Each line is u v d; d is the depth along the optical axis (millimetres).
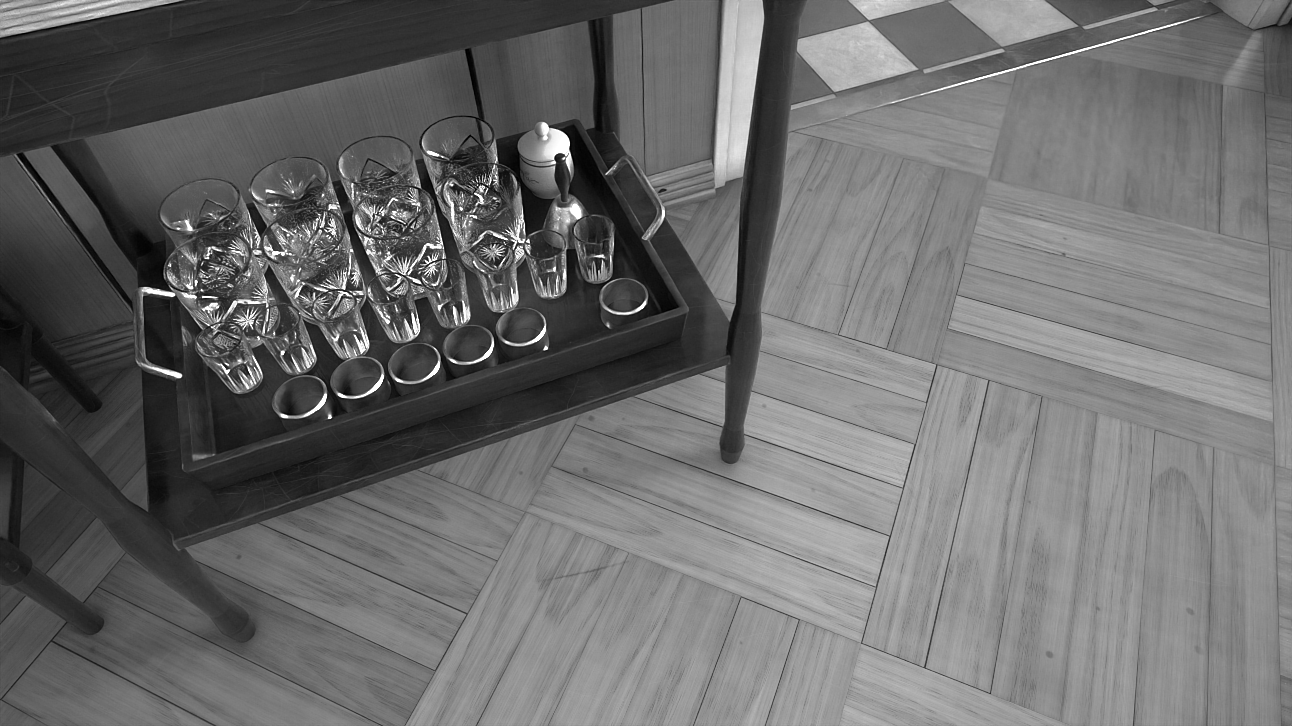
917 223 1250
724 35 1100
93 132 448
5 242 949
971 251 1212
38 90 423
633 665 864
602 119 1051
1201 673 847
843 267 1198
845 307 1152
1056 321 1130
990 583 909
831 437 1026
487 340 838
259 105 943
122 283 1043
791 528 953
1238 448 1005
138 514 690
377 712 840
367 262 926
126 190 957
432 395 772
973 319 1135
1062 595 899
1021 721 823
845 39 1547
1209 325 1120
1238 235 1221
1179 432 1020
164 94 448
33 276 992
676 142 1212
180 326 825
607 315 847
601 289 857
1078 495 971
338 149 1019
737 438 961
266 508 752
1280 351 1092
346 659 873
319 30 454
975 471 993
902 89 1446
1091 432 1023
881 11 1602
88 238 983
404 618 899
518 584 919
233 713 843
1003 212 1260
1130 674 848
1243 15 1544
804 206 1277
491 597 911
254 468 757
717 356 846
